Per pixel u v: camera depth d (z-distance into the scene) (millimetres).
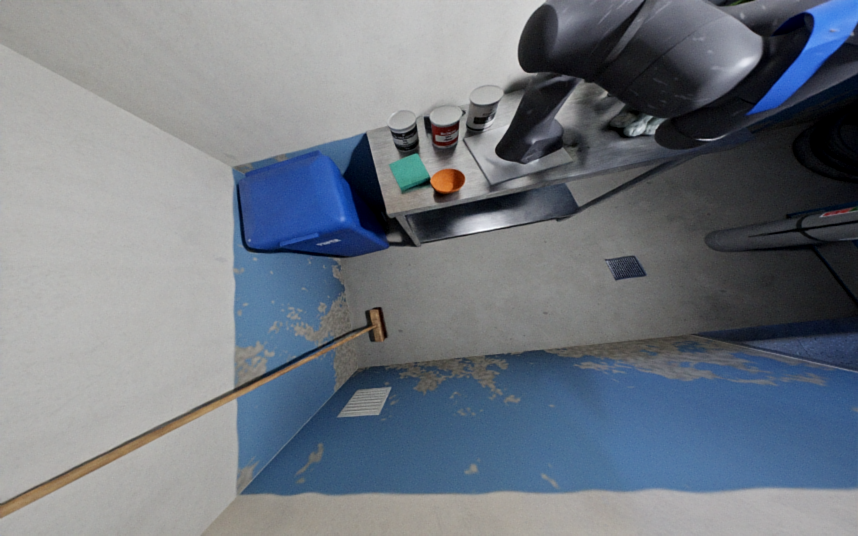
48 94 460
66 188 445
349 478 571
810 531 342
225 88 567
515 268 1372
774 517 365
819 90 242
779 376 708
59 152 451
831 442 473
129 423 434
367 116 729
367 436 725
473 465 553
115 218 503
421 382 1057
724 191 1262
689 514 386
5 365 334
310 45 500
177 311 565
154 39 447
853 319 1028
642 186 1352
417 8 463
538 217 1231
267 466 659
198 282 634
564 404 733
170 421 492
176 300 569
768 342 1067
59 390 372
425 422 751
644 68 278
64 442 362
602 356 1037
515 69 641
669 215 1284
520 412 727
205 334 611
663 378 792
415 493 503
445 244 1496
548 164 616
